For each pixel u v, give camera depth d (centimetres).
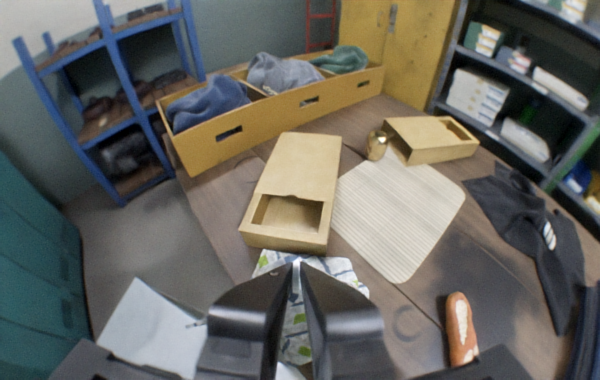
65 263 73.4
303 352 20.9
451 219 34.1
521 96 106.4
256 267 28.1
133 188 126.9
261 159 43.8
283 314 10.0
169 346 32.9
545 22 67.6
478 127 111.2
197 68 113.8
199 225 122.4
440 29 98.6
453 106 122.3
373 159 42.3
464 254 29.8
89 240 106.6
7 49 40.8
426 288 26.6
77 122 107.9
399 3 106.8
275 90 46.9
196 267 104.5
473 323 22.4
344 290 8.2
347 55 57.6
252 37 171.7
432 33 103.9
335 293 8.0
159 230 118.0
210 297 94.5
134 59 116.9
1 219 37.7
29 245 51.2
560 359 15.1
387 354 5.3
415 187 39.1
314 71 52.7
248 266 28.8
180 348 33.0
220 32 150.0
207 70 165.0
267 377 6.1
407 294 26.2
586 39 50.8
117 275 94.6
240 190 38.1
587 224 90.0
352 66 55.7
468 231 32.7
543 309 21.4
